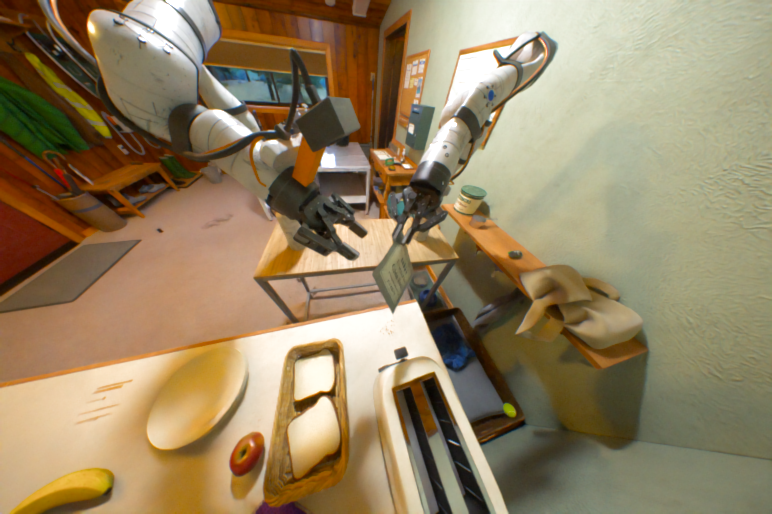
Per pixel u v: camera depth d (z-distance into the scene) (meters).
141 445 0.369
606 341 0.503
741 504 0.338
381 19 2.363
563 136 0.685
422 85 1.588
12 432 0.371
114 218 2.005
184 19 0.242
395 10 1.967
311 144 0.174
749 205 0.390
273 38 2.362
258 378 0.465
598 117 0.592
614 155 0.568
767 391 0.395
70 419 0.389
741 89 0.385
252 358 0.497
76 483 0.312
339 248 0.262
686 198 0.460
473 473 0.260
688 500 0.372
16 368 1.090
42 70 1.733
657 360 0.534
